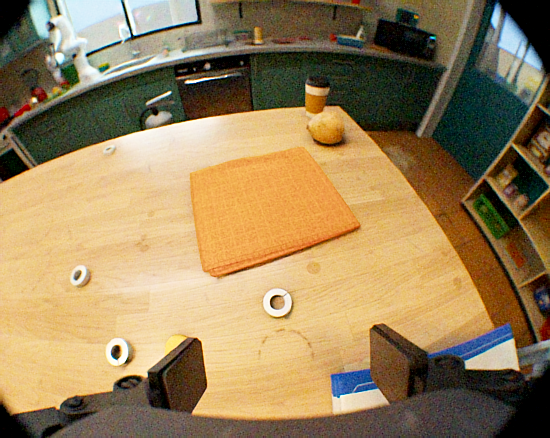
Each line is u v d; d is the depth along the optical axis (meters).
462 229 1.339
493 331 0.186
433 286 0.253
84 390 0.175
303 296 0.259
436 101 1.741
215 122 0.538
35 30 0.753
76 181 0.424
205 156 0.443
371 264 0.281
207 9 1.341
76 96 1.201
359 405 0.168
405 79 1.600
